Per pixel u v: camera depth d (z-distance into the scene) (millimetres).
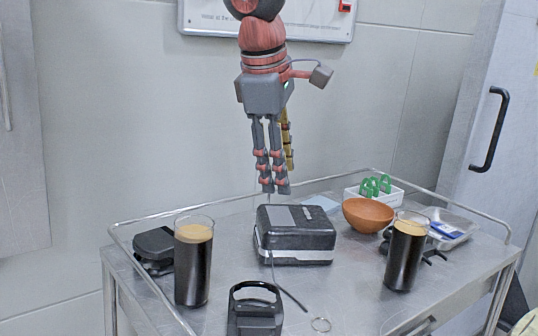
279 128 591
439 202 1188
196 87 902
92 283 898
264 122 1053
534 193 1640
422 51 1377
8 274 783
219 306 677
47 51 704
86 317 916
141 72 816
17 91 514
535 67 1254
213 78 921
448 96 1574
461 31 1484
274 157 612
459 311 914
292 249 794
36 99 530
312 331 644
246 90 561
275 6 512
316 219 834
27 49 507
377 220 911
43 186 570
